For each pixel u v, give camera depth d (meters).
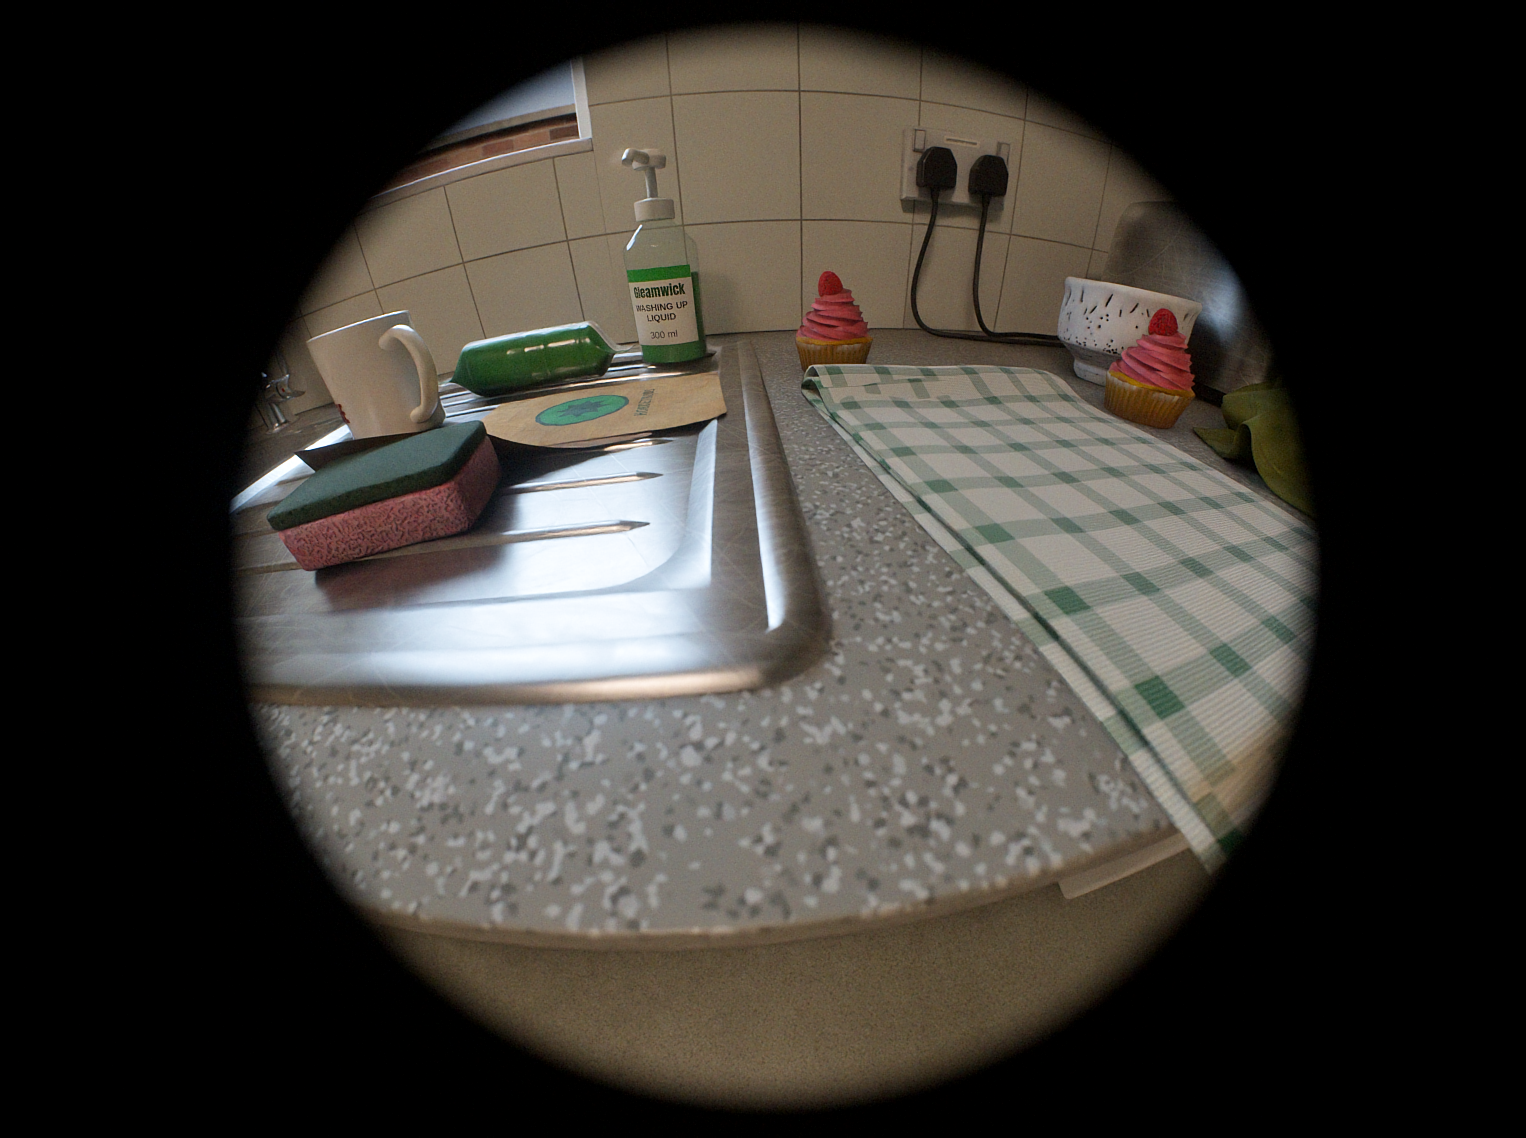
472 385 0.328
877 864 0.065
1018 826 0.068
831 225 0.452
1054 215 0.443
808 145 0.390
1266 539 0.126
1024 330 0.550
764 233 0.452
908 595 0.119
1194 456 0.204
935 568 0.128
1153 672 0.083
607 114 0.345
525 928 0.056
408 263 0.404
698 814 0.073
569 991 0.583
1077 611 0.100
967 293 0.514
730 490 0.167
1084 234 0.457
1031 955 0.602
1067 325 0.314
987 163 0.376
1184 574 0.112
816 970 0.627
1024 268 0.491
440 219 0.381
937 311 0.529
